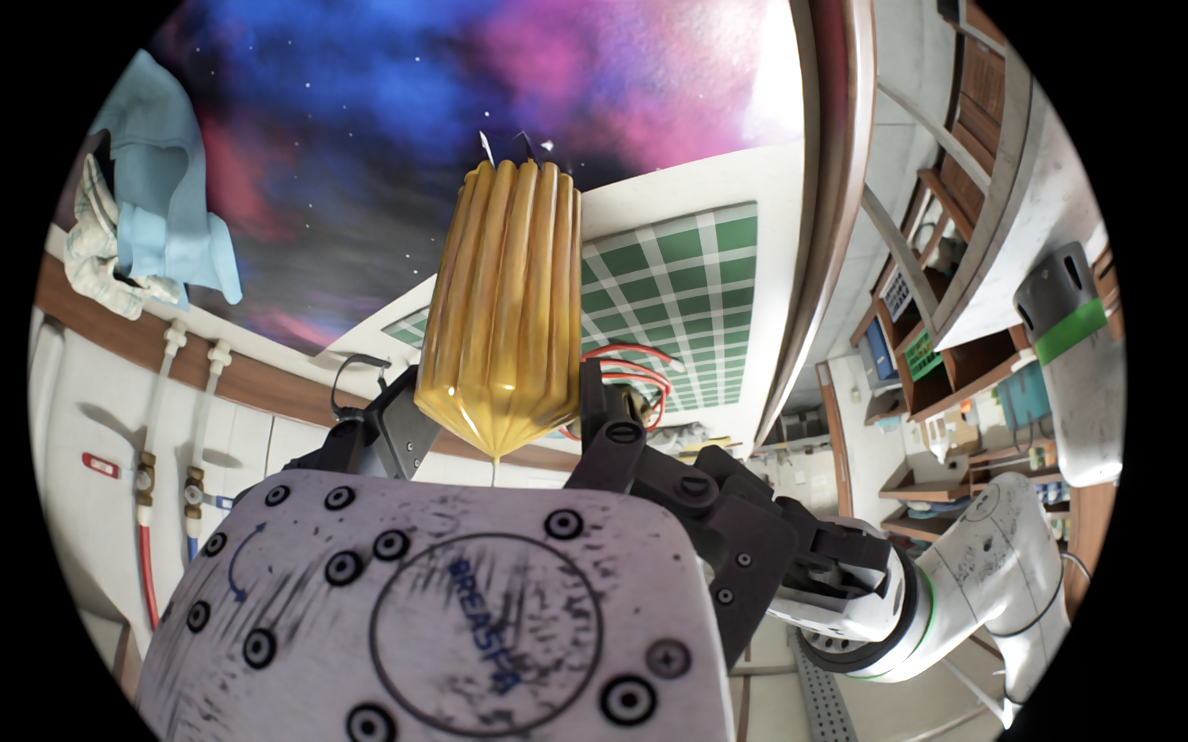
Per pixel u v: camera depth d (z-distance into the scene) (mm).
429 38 62
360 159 107
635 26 65
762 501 100
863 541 74
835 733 308
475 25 61
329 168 106
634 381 402
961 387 726
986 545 81
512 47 72
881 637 78
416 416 108
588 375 102
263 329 236
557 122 106
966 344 733
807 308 208
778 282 205
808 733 399
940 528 1024
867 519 1903
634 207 153
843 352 2337
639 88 90
